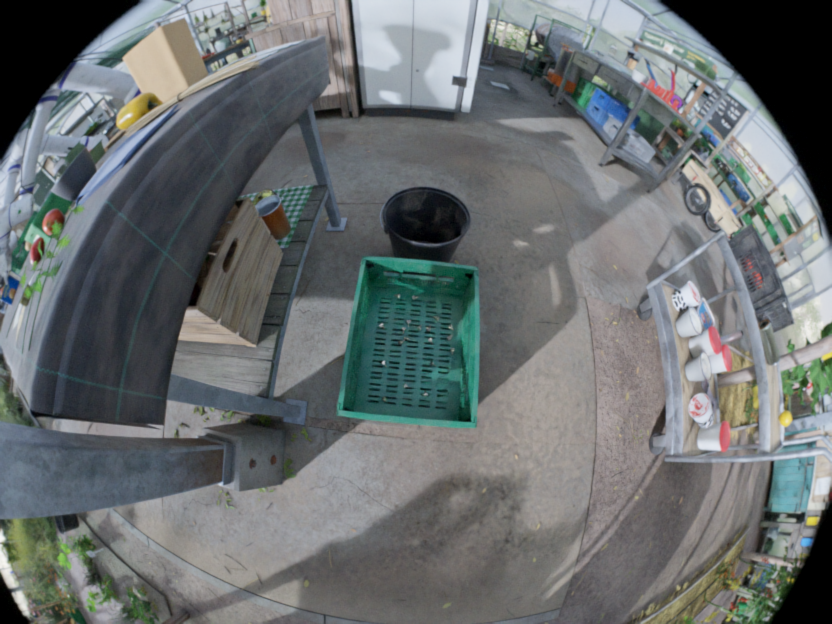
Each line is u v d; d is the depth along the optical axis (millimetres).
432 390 681
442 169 1089
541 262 957
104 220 94
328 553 714
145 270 163
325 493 764
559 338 880
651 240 1051
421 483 773
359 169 1089
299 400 825
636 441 782
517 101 1455
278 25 403
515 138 1218
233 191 267
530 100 1502
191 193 191
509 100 1445
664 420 796
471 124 1243
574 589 646
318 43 244
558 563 686
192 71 172
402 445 799
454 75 861
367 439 804
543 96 1603
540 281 935
